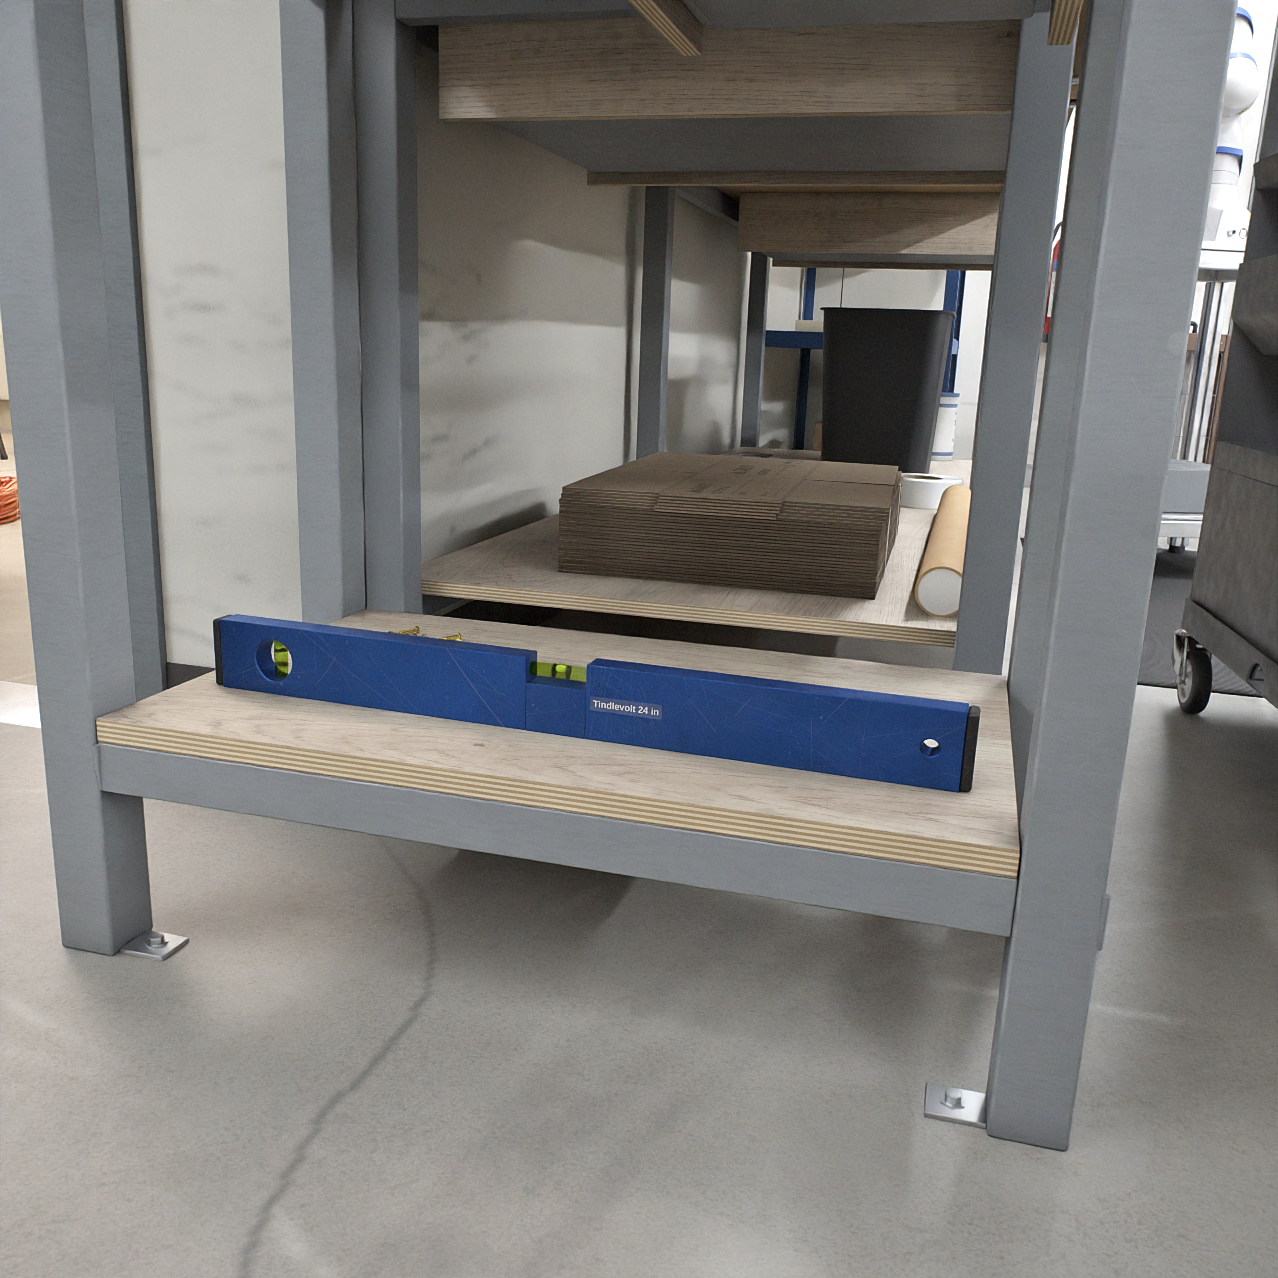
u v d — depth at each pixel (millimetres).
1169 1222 677
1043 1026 717
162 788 867
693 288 2893
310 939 957
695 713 832
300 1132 725
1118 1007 901
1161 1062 832
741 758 829
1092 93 912
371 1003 868
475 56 1263
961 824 733
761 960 950
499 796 788
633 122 1352
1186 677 1661
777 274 4019
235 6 1172
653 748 849
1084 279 944
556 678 883
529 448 1929
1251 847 1212
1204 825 1265
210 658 1363
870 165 1596
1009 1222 672
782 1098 776
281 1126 730
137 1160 696
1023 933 707
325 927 977
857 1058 823
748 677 833
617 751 841
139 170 1244
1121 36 615
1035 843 692
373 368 1313
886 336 2386
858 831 723
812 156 1540
